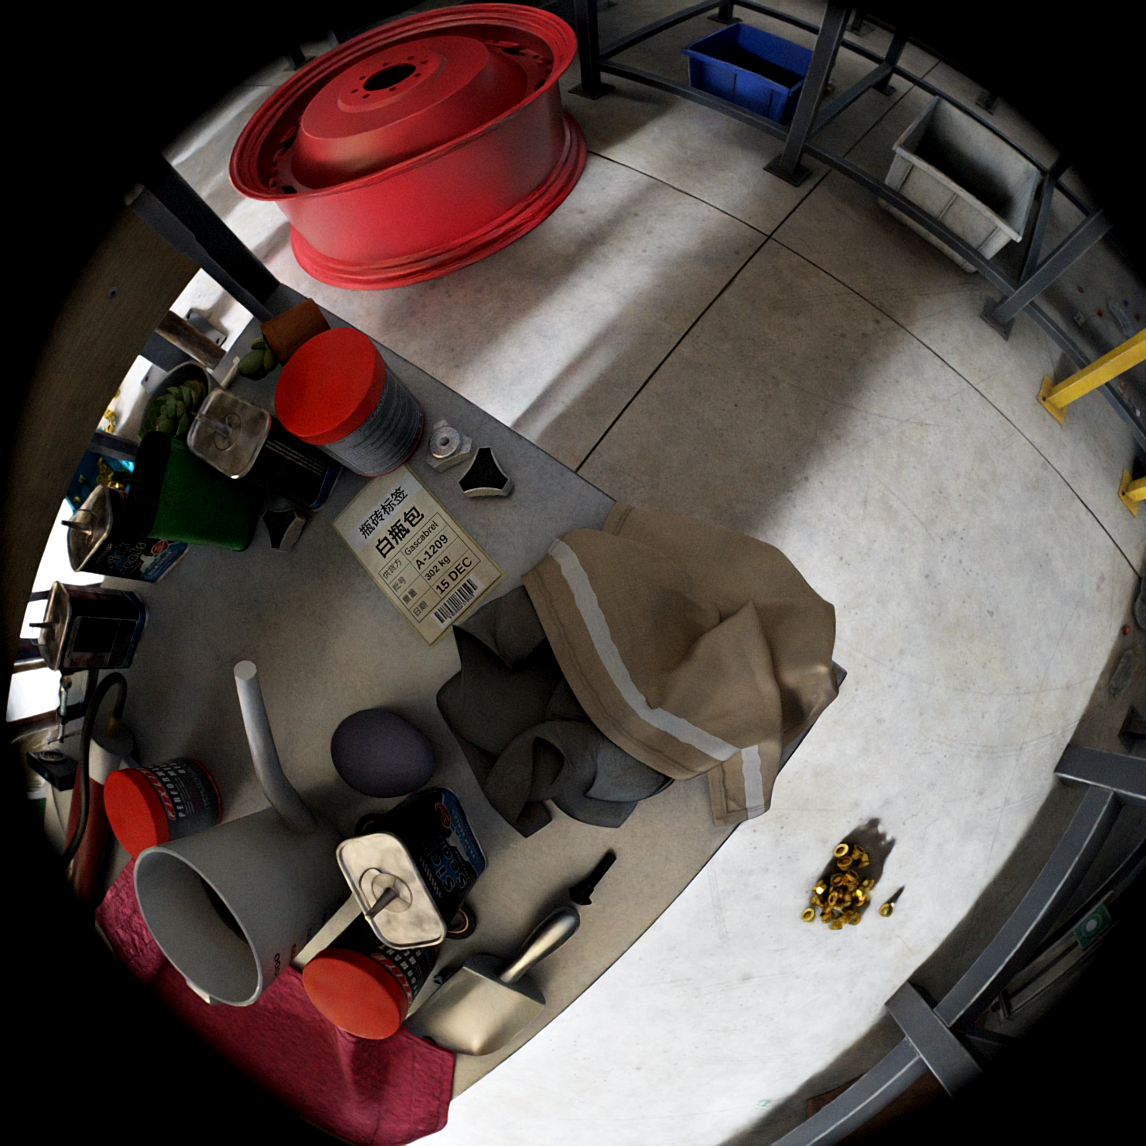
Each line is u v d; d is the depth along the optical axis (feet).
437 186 3.369
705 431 4.083
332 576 1.247
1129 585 3.859
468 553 1.237
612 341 4.171
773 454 4.055
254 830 0.929
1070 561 3.908
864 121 4.437
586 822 1.171
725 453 4.064
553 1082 3.573
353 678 1.223
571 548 1.137
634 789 1.095
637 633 1.115
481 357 4.188
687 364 4.138
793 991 3.632
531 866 1.173
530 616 1.087
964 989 2.877
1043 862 3.637
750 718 1.077
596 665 1.061
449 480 1.260
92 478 4.176
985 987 2.701
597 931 1.153
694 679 1.088
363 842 0.854
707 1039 3.602
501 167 3.546
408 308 4.260
